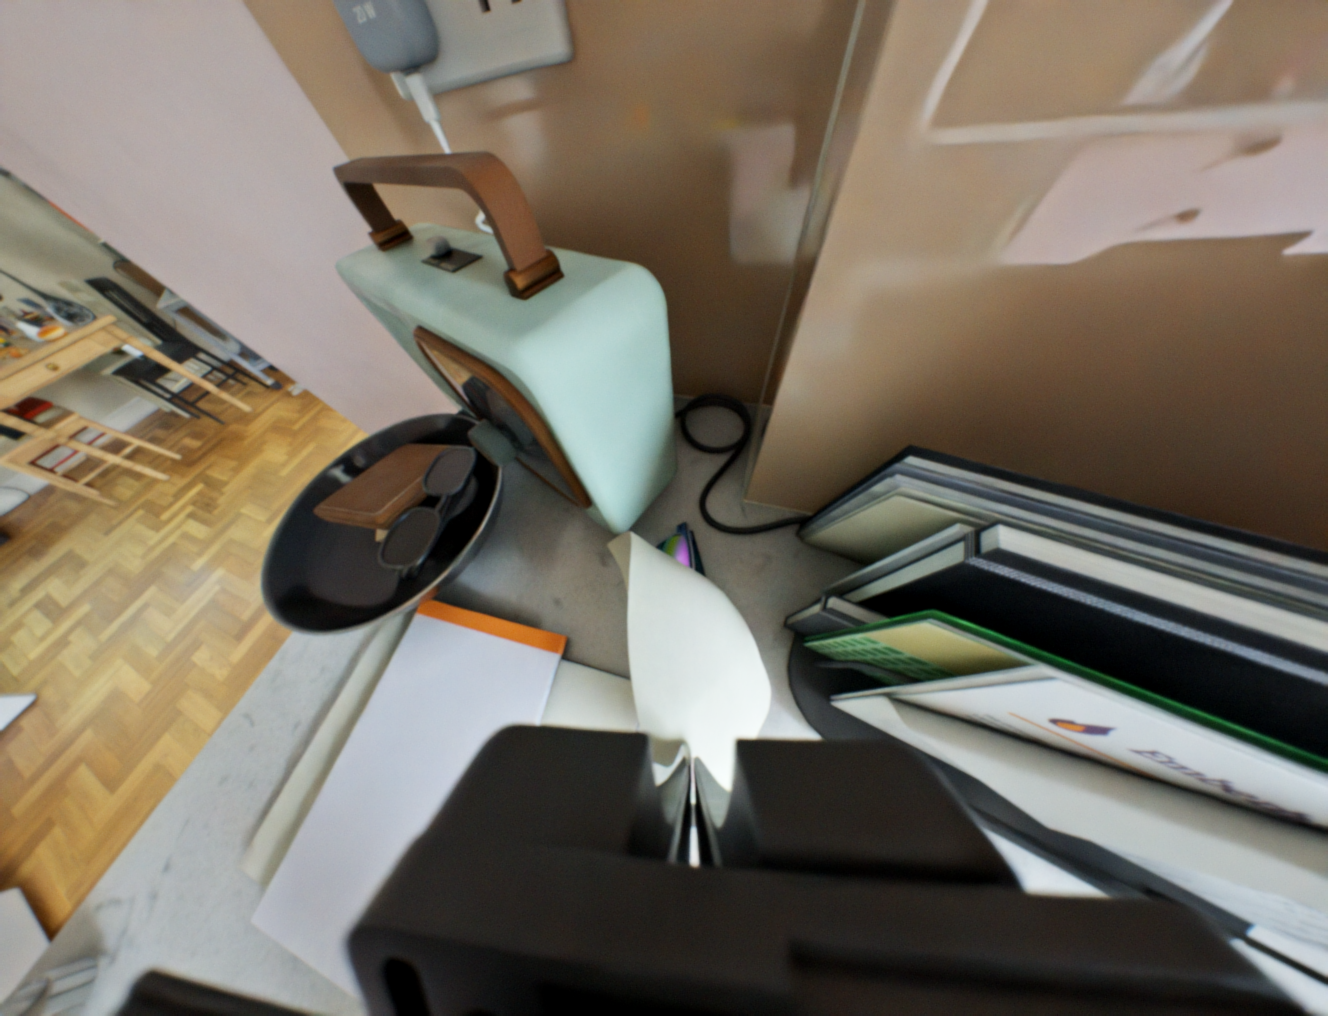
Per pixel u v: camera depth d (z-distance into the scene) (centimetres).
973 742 12.0
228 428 216.8
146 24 21.6
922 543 12.6
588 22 16.0
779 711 20.7
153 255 46.0
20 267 190.5
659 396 19.8
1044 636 11.6
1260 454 12.4
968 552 10.3
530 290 14.1
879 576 15.9
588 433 16.1
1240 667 8.3
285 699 25.3
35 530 184.9
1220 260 8.5
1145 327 10.3
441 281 17.1
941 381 14.3
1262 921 12.5
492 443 19.7
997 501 10.6
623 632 24.9
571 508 31.9
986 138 8.1
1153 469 14.5
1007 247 9.8
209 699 113.1
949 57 7.3
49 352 148.2
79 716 115.7
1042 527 10.0
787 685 21.5
